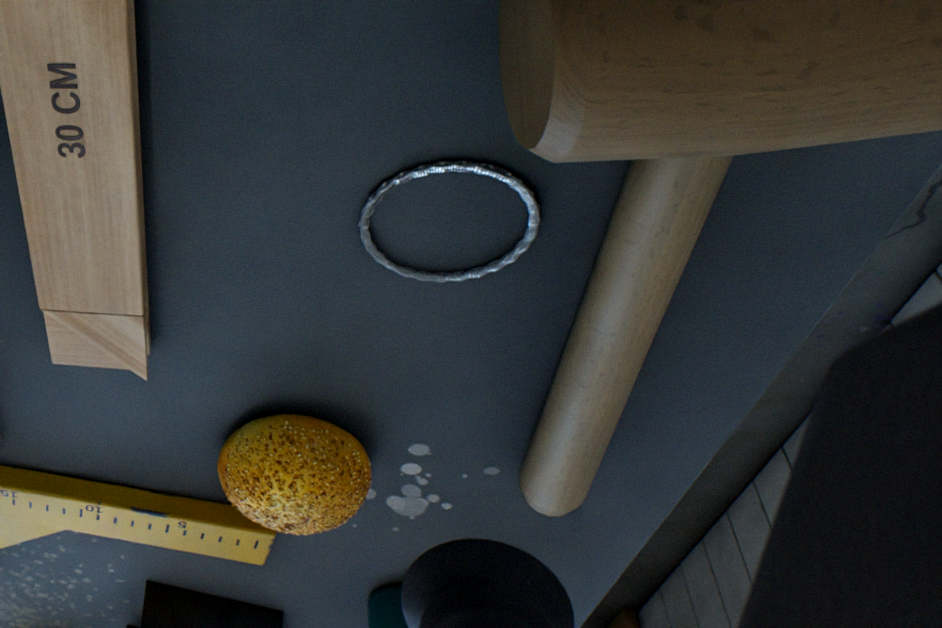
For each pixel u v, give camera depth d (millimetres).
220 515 502
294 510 428
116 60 292
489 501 456
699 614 1977
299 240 357
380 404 419
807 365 1576
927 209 1318
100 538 568
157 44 307
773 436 1719
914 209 1323
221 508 505
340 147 322
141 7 298
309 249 359
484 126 304
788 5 201
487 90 294
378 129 313
